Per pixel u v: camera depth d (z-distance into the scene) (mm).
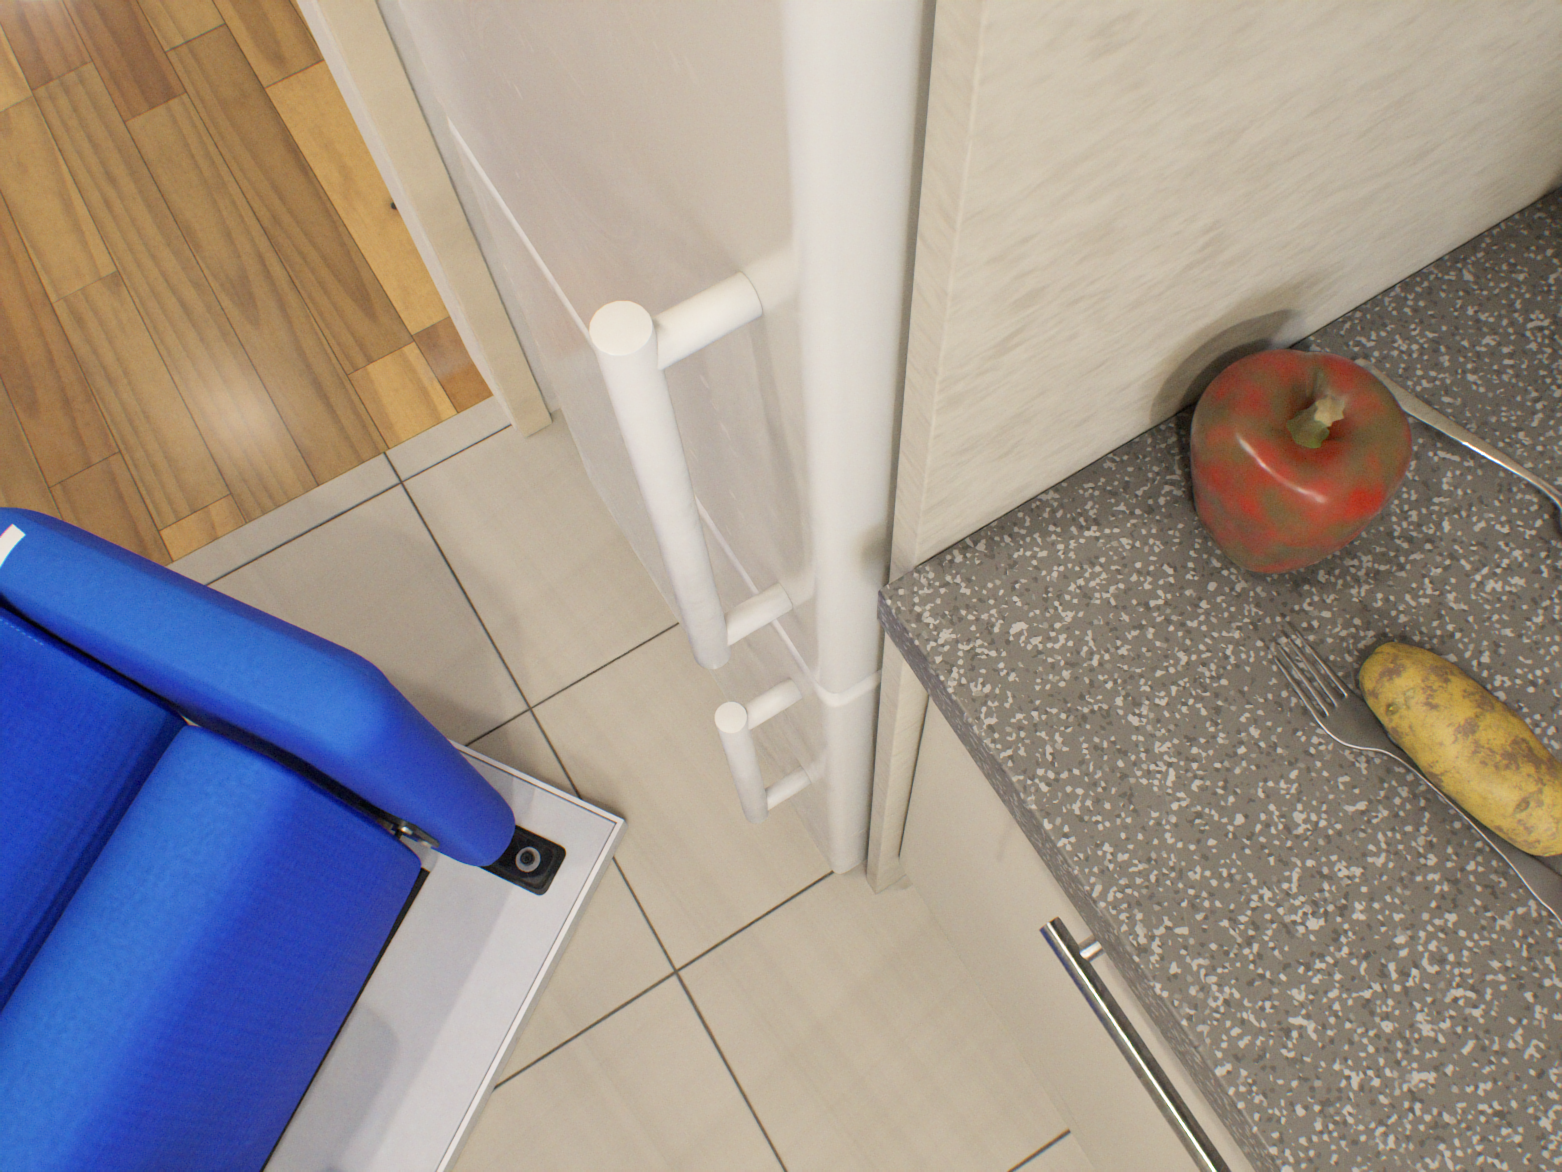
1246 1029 531
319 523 1634
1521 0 463
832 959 1428
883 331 472
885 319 465
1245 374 539
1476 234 660
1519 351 637
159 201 1815
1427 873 551
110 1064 908
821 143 369
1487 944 540
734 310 484
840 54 341
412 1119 1355
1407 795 562
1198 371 600
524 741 1526
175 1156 992
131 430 1688
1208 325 558
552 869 1437
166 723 1074
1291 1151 514
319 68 1890
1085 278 455
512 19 619
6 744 963
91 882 949
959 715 589
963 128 347
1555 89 554
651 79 465
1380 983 536
